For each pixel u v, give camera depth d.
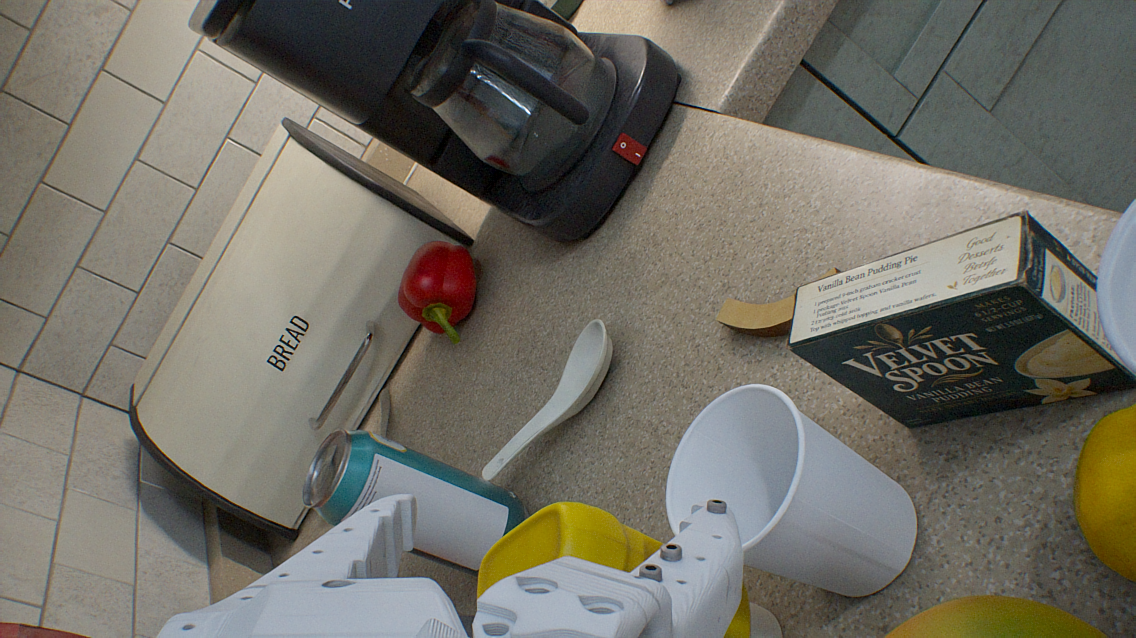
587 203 0.791
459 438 0.851
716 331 0.627
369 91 0.706
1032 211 0.470
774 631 0.476
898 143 0.875
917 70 0.846
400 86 0.876
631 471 0.634
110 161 1.182
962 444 0.445
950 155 0.889
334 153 1.035
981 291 0.360
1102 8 0.908
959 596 0.414
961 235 0.381
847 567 0.424
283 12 0.666
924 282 0.385
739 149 0.697
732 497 0.466
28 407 1.153
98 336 1.243
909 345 0.401
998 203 0.489
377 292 1.011
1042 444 0.414
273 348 1.019
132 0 1.135
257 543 1.110
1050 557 0.390
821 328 0.417
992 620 0.309
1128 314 0.213
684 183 0.737
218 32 0.678
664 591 0.139
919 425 0.465
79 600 0.875
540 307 0.836
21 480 1.002
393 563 0.192
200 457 1.035
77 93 1.145
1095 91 0.938
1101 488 0.333
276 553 1.087
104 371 1.260
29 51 1.114
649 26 0.907
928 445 0.460
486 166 0.929
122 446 1.195
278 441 1.027
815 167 0.619
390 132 0.885
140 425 1.085
